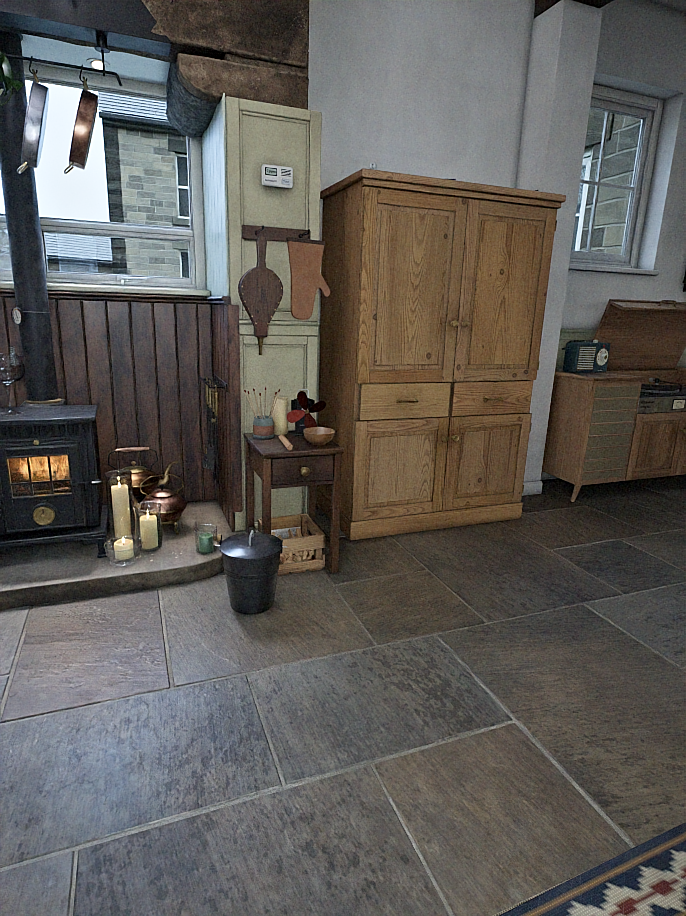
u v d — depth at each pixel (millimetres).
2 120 1975
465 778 1258
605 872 1050
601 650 1755
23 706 1433
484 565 2317
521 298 2525
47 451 1989
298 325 2247
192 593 2017
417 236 2266
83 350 2391
